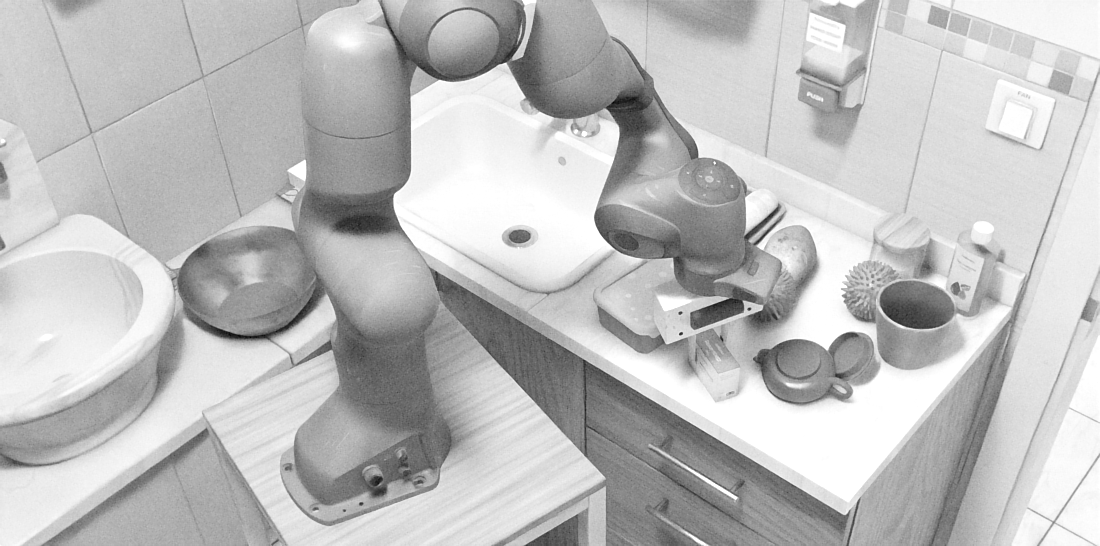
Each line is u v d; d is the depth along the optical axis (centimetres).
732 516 175.0
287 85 251.2
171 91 228.8
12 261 213.5
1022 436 189.4
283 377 165.1
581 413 187.8
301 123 259.3
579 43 118.5
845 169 184.0
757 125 191.2
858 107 175.8
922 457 175.4
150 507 219.0
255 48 240.1
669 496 183.8
